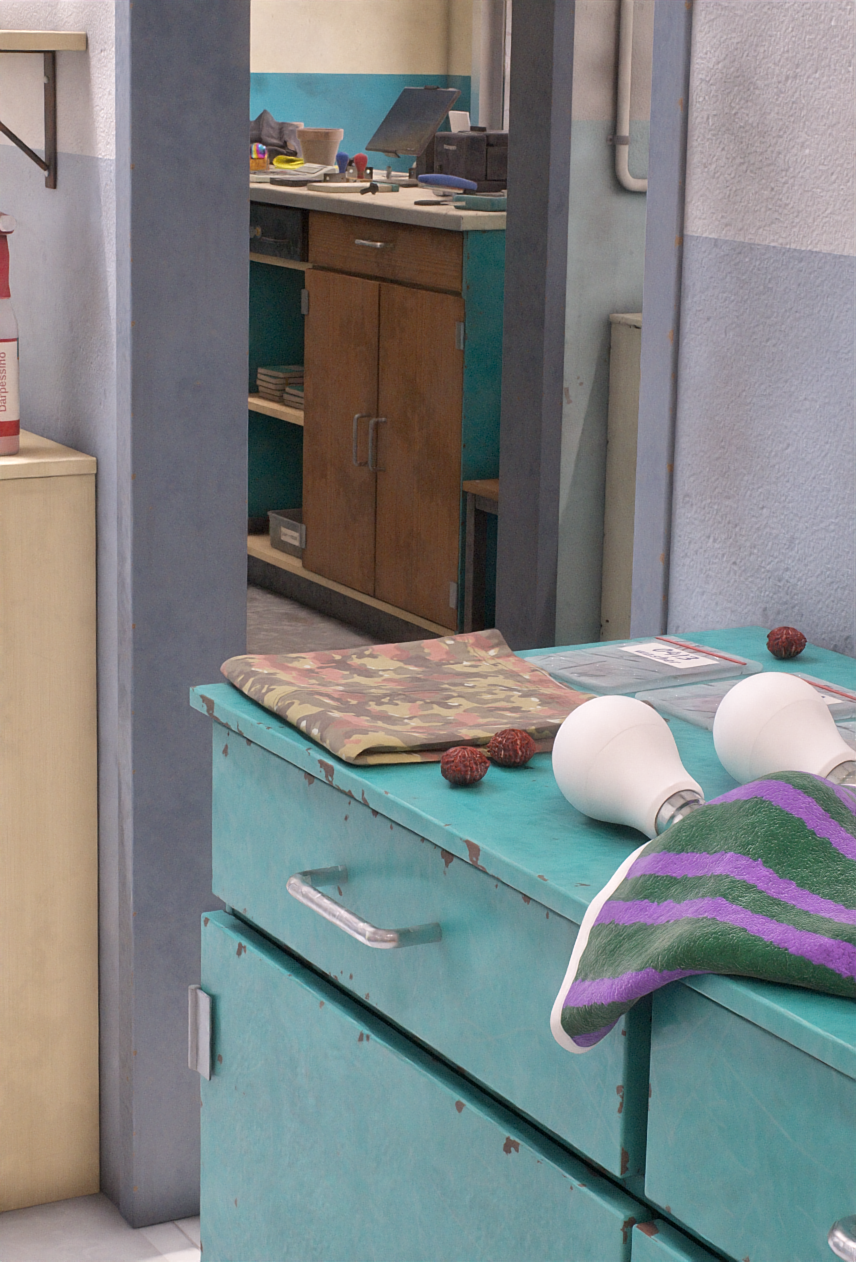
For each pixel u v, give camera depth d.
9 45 2.593
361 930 1.279
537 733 1.384
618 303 4.217
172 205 2.579
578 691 1.483
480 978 1.251
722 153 1.700
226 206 2.607
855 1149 1.002
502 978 1.233
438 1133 1.300
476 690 1.476
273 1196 1.483
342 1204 1.404
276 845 1.443
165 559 2.651
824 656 1.620
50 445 2.771
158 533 2.641
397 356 5.260
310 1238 1.444
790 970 1.040
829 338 1.618
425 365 5.161
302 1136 1.442
